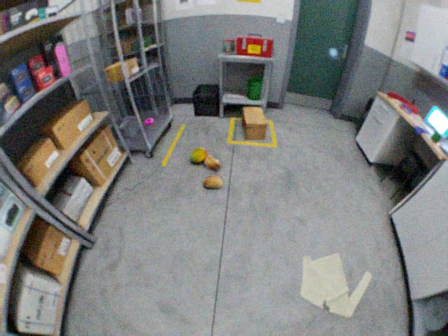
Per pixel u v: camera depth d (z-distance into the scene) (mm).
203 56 1682
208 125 1792
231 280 776
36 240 433
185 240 933
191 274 789
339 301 615
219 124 1809
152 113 1753
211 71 1824
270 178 1291
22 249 349
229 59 1388
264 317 620
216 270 815
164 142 1582
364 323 464
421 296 320
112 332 443
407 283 528
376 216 1002
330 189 1213
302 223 1019
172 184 1228
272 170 1350
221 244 927
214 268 823
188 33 1465
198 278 776
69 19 373
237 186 1233
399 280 585
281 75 1774
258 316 626
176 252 875
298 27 1430
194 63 1752
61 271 518
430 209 515
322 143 1638
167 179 1260
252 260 859
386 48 1118
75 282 590
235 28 1409
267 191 1204
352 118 2024
